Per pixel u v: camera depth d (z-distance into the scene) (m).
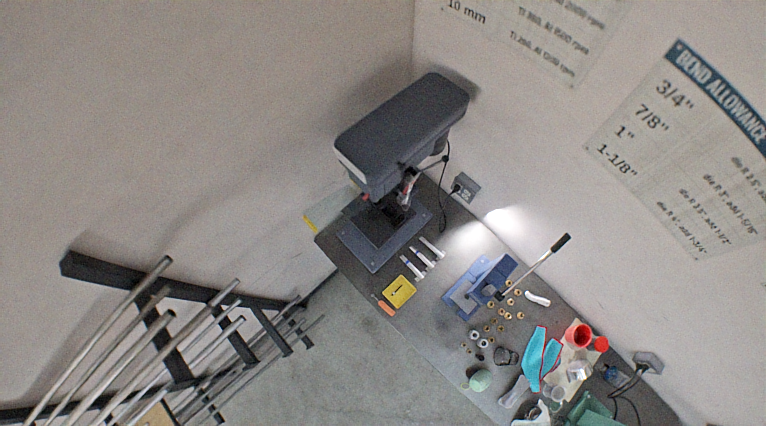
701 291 0.516
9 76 0.163
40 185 0.278
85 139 0.316
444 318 1.161
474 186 1.133
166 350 0.469
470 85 0.785
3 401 0.295
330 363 1.831
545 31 0.486
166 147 0.467
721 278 0.443
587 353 1.065
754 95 0.229
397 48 0.795
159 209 0.544
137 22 0.278
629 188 0.569
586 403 0.949
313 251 1.452
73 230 0.375
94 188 0.377
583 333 1.063
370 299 1.197
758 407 0.413
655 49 0.337
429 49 0.797
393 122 0.701
